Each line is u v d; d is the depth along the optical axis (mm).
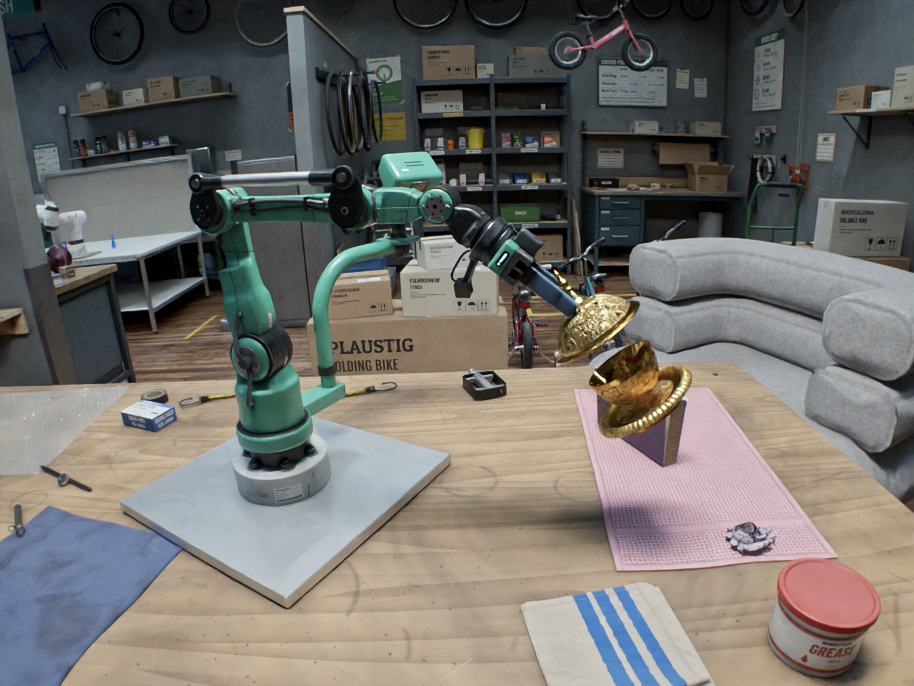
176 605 605
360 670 526
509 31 5583
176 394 1200
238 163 4130
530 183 5855
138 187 5425
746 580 609
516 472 871
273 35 5553
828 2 3854
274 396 744
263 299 736
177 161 5353
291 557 665
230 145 5956
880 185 3569
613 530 718
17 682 485
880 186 3570
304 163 3887
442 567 673
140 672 511
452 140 5638
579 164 6085
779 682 474
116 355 3106
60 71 5583
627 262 5856
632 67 4213
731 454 872
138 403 1085
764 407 1028
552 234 6058
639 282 2259
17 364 2407
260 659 536
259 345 725
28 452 952
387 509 761
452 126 5938
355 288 2521
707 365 1241
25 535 715
